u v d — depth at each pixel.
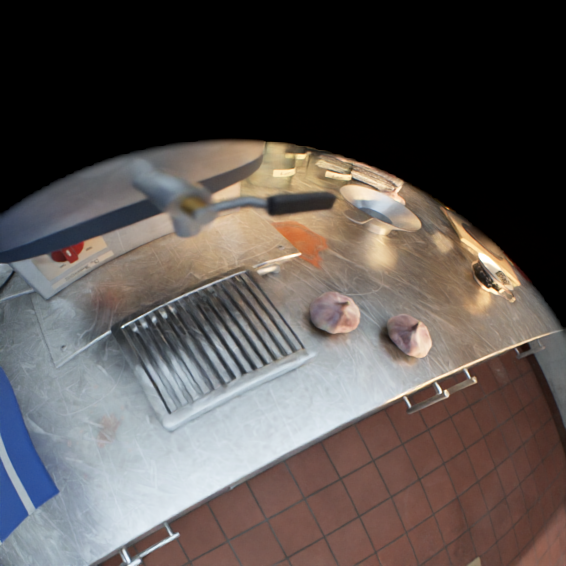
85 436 0.364
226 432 0.363
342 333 0.351
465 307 0.339
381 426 1.217
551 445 1.198
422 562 1.258
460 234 0.300
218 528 1.254
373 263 0.338
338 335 0.351
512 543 1.248
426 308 0.343
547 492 1.222
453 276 0.333
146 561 1.266
